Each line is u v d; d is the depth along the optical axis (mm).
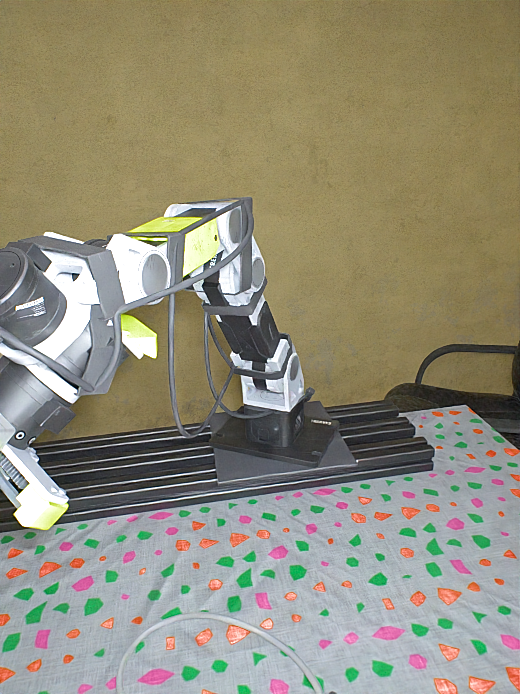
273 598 578
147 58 1741
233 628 544
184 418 2256
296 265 2098
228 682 489
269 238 2038
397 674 488
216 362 2188
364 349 2296
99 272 363
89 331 382
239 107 1847
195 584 602
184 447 810
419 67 1910
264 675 494
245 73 1811
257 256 593
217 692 481
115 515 721
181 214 547
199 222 466
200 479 729
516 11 1902
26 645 537
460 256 2218
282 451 759
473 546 637
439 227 2152
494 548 632
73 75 1719
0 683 499
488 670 488
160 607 574
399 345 2321
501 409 1718
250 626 538
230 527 691
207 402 2248
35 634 549
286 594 582
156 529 694
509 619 538
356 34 1831
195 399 2232
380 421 856
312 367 2281
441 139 2021
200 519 709
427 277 2225
